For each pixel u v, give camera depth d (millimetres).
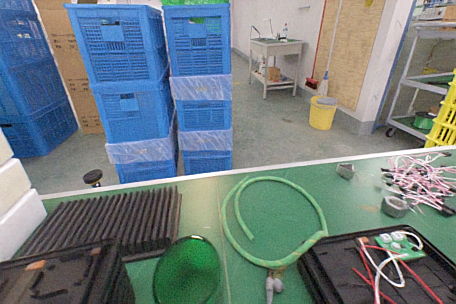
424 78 2079
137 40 1293
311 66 3178
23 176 387
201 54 1421
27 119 2114
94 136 2630
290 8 3770
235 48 9418
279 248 338
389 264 273
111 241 251
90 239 335
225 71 1465
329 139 2304
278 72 3640
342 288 257
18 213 367
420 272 272
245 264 318
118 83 1364
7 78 1956
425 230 363
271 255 329
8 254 349
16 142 2189
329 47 2718
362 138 2289
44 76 2344
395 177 438
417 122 2051
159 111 1483
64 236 345
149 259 334
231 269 313
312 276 284
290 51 3315
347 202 417
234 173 508
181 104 1565
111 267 224
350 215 391
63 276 224
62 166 2093
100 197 414
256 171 512
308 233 360
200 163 1781
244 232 365
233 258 327
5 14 1972
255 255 330
